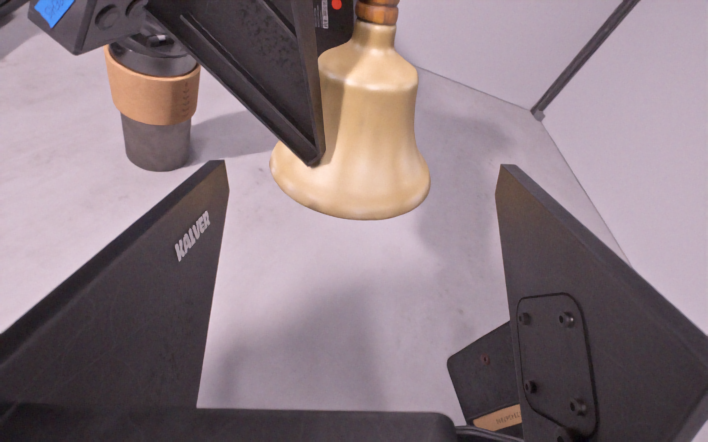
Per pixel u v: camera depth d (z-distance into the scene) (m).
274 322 0.307
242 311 0.303
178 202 0.078
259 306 0.311
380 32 0.134
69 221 0.296
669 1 0.628
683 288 0.520
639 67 0.658
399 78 0.139
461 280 0.424
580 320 0.064
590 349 0.061
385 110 0.141
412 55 0.773
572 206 0.651
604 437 0.057
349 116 0.141
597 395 0.059
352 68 0.136
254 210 0.375
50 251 0.276
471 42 0.755
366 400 0.295
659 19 0.640
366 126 0.143
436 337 0.360
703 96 0.547
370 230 0.420
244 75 0.128
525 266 0.087
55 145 0.335
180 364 0.080
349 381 0.299
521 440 0.210
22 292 0.252
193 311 0.086
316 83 0.127
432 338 0.357
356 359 0.314
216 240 0.099
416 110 0.657
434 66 0.793
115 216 0.314
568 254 0.068
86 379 0.052
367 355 0.320
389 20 0.133
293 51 0.122
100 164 0.341
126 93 0.287
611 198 0.656
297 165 0.158
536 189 0.087
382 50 0.138
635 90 0.656
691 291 0.509
